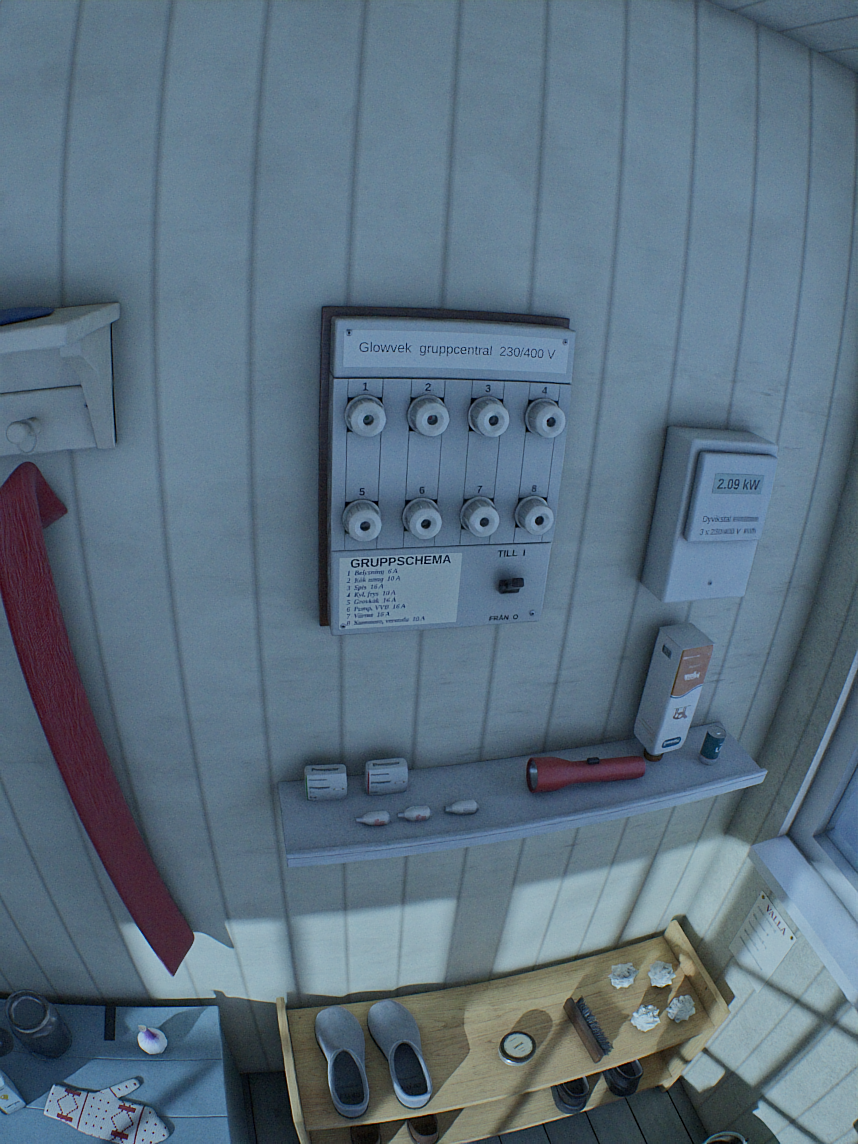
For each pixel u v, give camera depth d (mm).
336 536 805
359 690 974
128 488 775
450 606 881
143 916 970
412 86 639
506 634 989
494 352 749
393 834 933
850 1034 897
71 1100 928
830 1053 934
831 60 684
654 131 711
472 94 656
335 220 696
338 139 653
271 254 697
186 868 1060
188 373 735
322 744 1002
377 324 708
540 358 764
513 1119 1290
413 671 980
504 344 748
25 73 521
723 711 1185
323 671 947
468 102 660
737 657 1131
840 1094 873
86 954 1119
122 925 1097
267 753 987
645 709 1064
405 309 748
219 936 1157
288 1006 1315
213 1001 1258
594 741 1130
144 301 686
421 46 617
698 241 790
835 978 902
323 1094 1102
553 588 973
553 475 834
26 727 878
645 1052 1193
